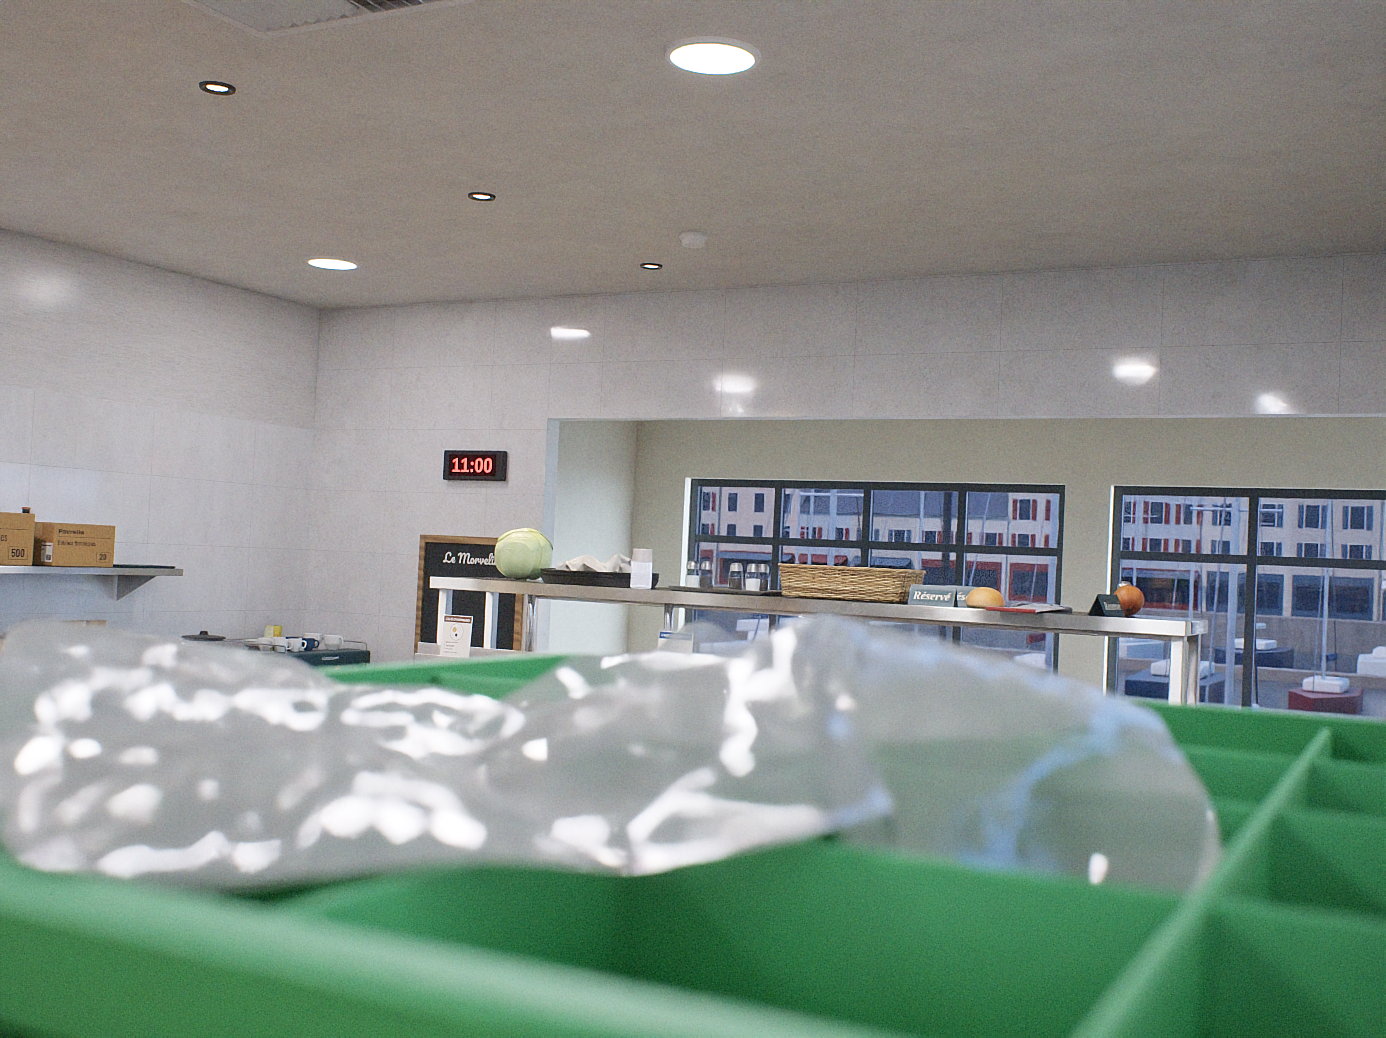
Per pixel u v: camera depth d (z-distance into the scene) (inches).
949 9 115.85
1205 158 153.40
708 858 11.64
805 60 129.16
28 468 223.62
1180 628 129.29
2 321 218.99
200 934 7.36
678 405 241.30
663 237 203.55
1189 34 118.79
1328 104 134.42
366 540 272.01
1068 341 210.77
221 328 257.92
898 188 171.34
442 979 6.75
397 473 269.18
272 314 268.94
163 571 234.44
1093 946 10.20
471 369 262.09
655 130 152.53
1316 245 190.20
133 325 240.73
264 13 121.97
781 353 232.68
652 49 128.17
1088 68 127.84
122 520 239.77
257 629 267.76
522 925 10.58
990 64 127.98
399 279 245.32
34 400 224.21
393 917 9.25
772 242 203.51
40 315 224.85
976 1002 10.57
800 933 11.24
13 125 162.00
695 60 129.08
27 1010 7.84
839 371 227.74
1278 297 197.38
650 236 203.30
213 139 163.92
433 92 143.21
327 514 276.89
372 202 190.71
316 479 278.61
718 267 222.72
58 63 139.65
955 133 148.70
